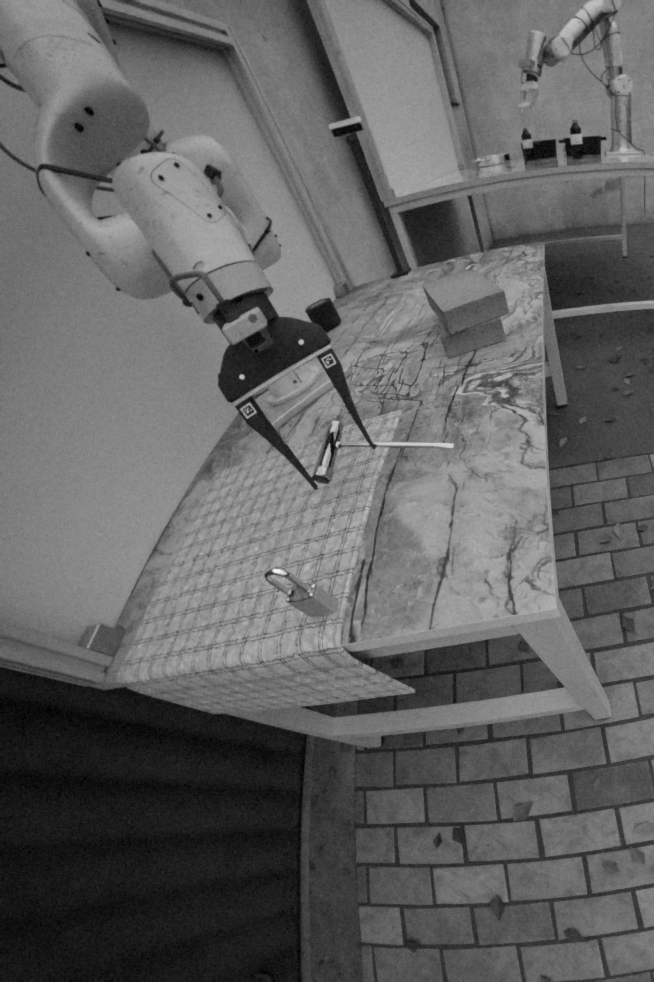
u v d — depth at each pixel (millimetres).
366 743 817
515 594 354
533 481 427
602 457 1433
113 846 320
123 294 305
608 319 2098
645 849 799
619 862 782
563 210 3349
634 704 984
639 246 3067
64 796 277
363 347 658
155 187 132
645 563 1204
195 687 312
